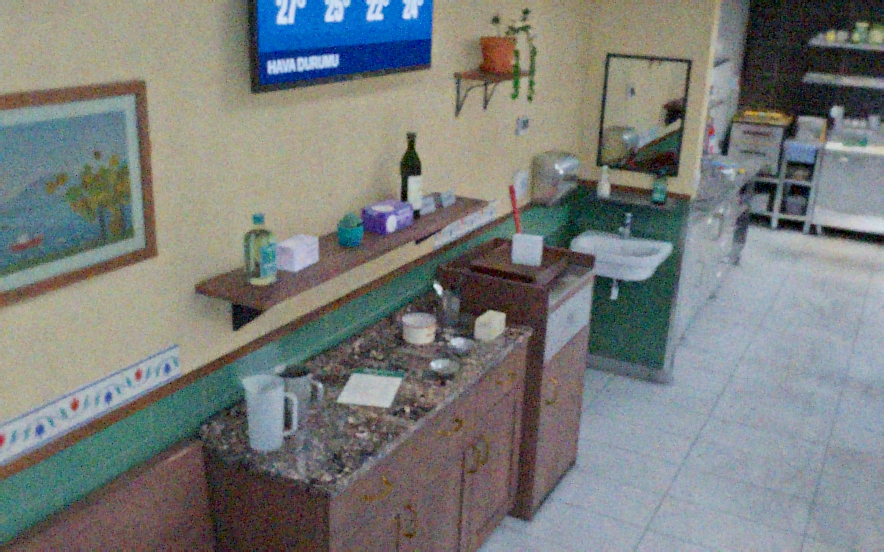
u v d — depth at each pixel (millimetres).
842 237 8438
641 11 4677
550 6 4281
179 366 2426
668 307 5041
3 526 2015
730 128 8560
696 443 4532
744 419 4804
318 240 2848
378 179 3175
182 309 2404
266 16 2355
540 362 3580
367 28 2784
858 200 8141
